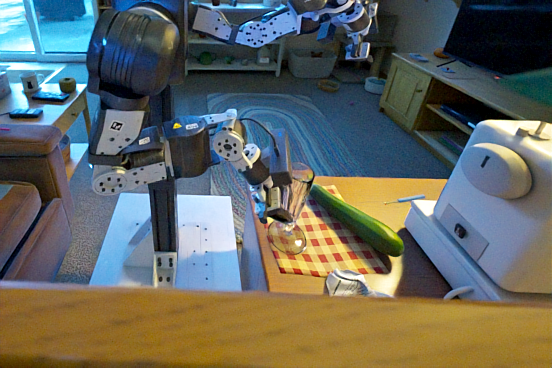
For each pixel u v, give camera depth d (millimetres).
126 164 430
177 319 127
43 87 1536
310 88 2758
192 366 113
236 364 113
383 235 488
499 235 379
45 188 1097
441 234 464
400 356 115
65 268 1160
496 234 383
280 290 451
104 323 126
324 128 2085
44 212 983
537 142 356
